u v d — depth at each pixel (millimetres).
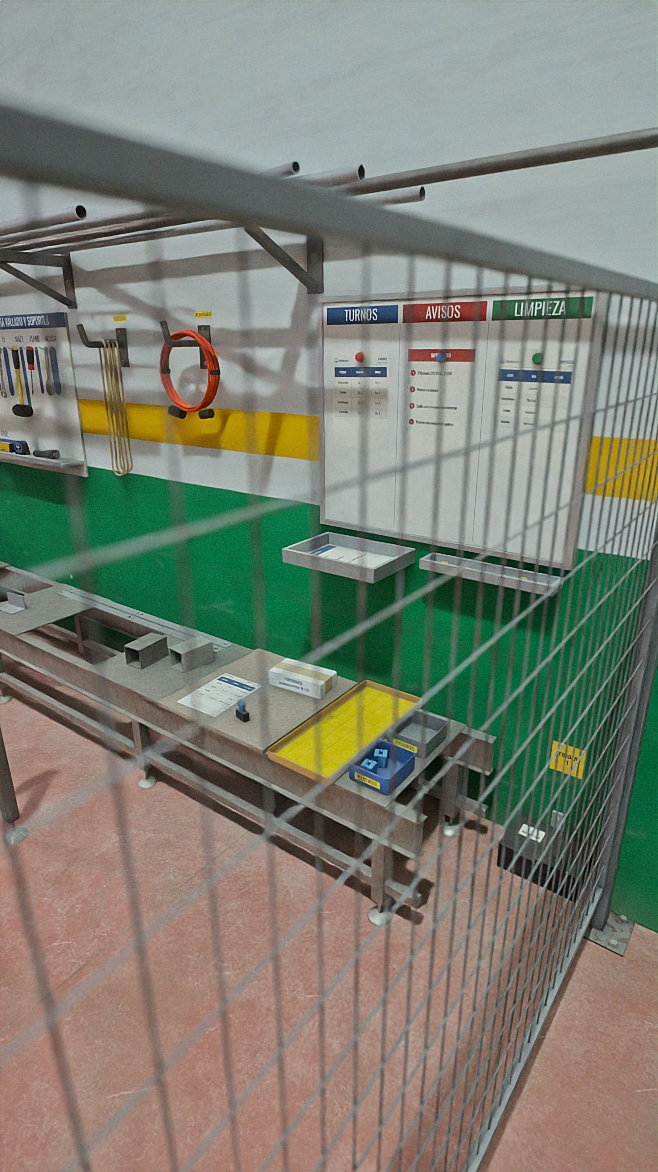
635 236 1485
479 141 1624
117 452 2867
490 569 1933
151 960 1728
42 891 1950
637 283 779
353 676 2408
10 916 1865
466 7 1554
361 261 1909
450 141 1665
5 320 3067
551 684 1937
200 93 2073
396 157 1759
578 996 1622
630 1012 1581
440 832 654
